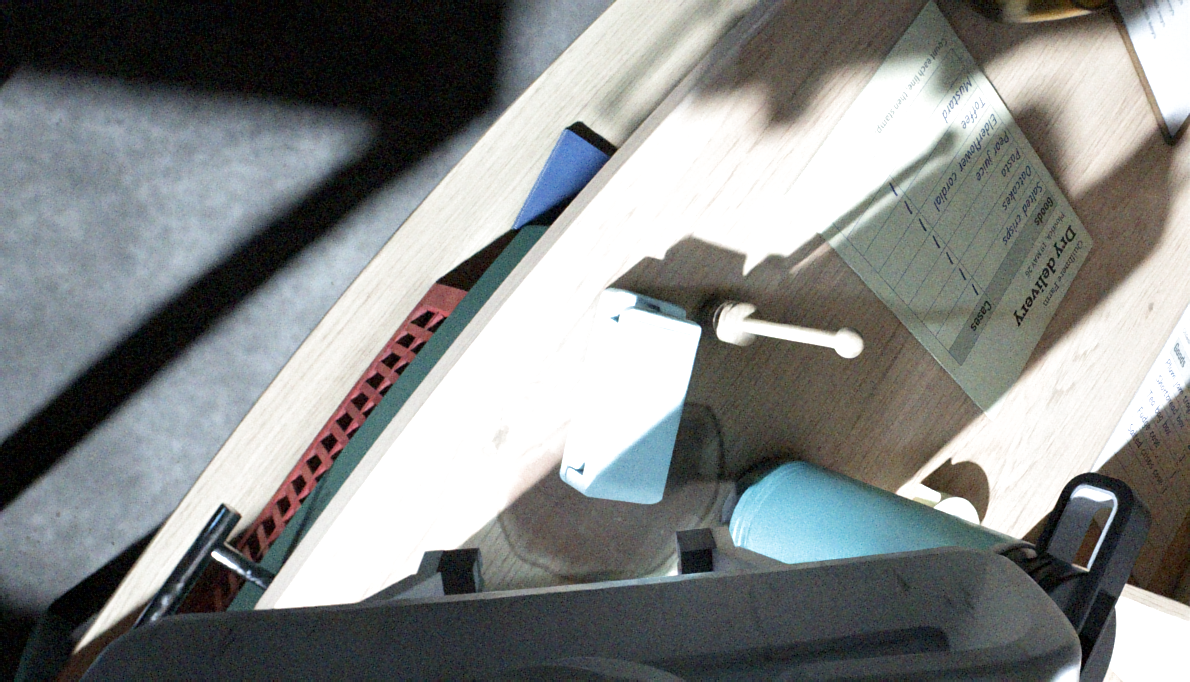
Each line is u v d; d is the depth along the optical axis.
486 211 0.964
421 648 0.162
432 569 0.213
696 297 0.433
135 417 0.922
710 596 0.191
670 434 0.399
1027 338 0.600
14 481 0.838
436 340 0.460
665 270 0.419
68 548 0.887
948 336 0.550
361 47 1.026
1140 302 0.685
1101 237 0.638
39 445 0.851
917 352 0.538
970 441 0.584
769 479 0.454
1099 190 0.627
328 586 0.336
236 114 0.941
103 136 0.845
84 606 0.906
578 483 0.383
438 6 1.080
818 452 0.502
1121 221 0.651
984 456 0.596
